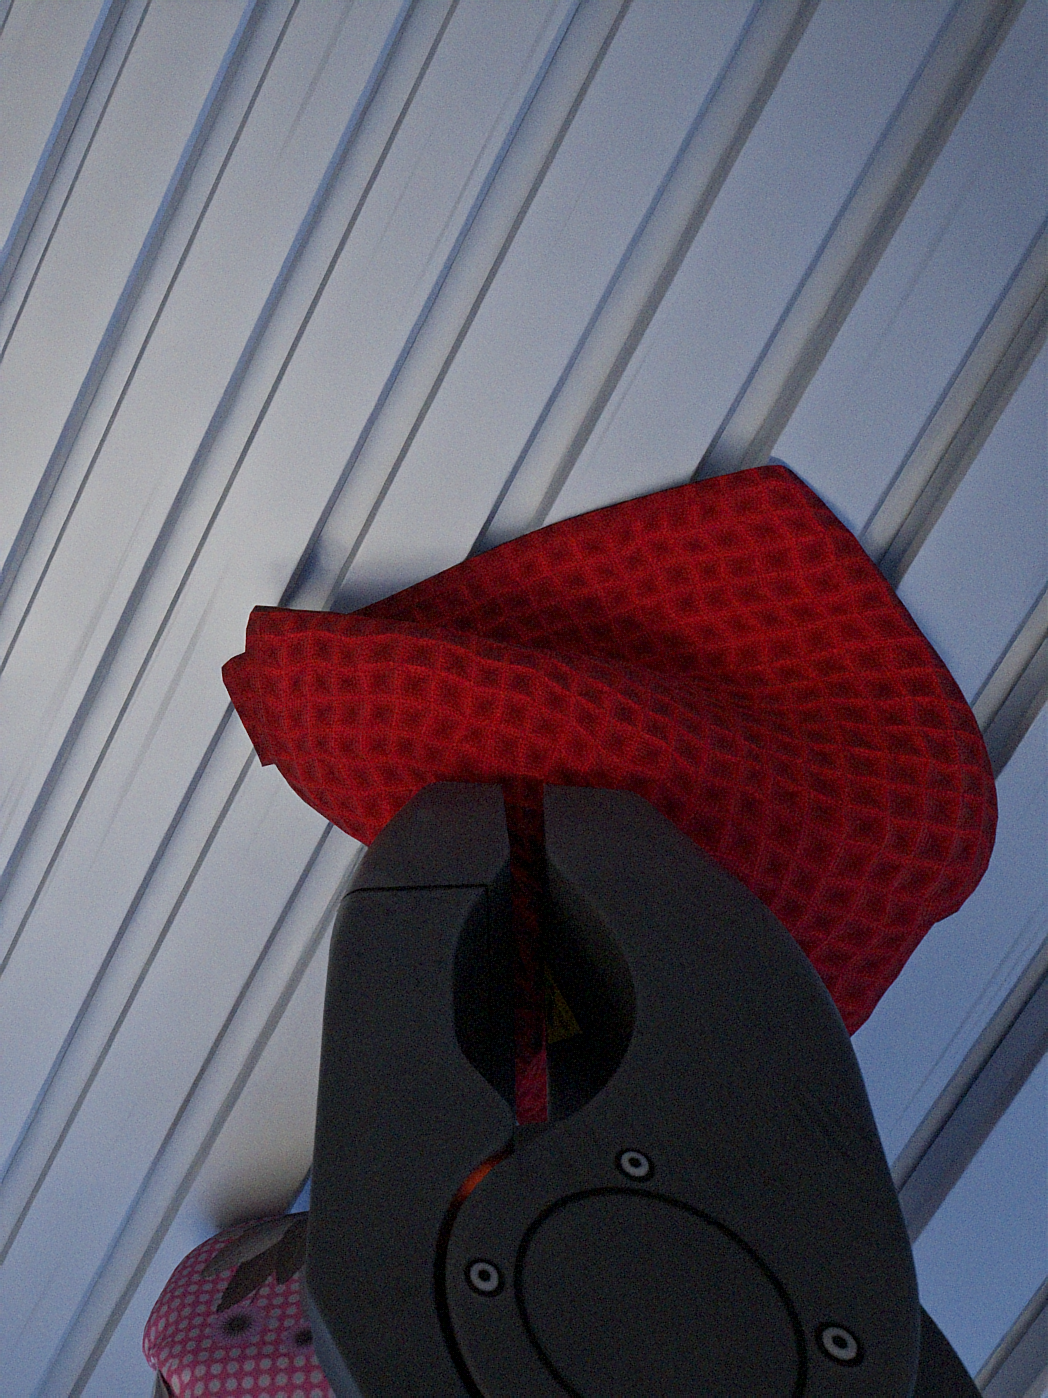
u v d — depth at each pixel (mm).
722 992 167
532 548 271
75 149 313
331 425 286
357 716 246
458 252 286
